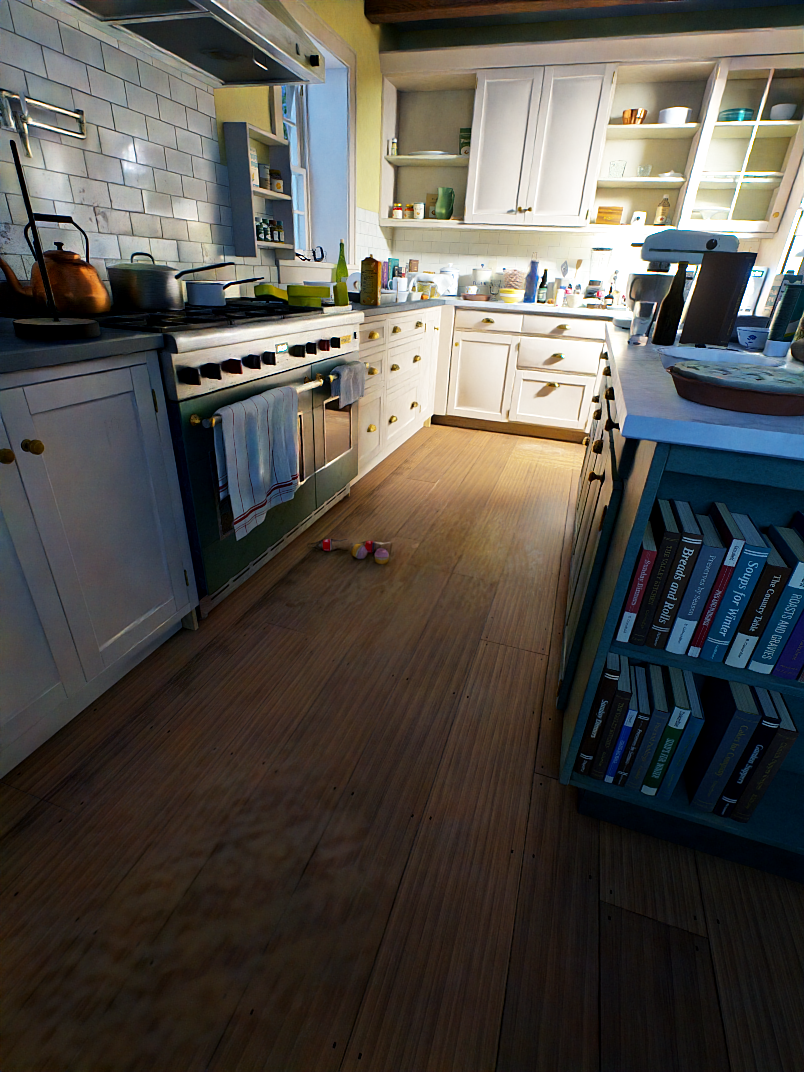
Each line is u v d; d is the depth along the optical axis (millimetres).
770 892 1043
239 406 1483
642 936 961
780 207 3081
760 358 1126
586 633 1168
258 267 2590
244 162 2215
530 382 3717
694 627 901
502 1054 805
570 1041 823
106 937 917
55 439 1085
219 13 1453
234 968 886
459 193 3865
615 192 3568
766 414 768
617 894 1025
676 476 973
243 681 1495
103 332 1221
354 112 3162
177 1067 774
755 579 834
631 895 1025
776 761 960
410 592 1952
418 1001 859
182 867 1030
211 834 1092
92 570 1239
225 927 940
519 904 1000
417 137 3796
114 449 1233
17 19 1394
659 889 1037
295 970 888
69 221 1411
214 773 1222
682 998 880
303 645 1649
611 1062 803
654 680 1076
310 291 2144
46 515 1089
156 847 1062
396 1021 834
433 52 3253
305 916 963
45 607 1128
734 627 879
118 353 1148
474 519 2562
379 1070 782
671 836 1117
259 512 1681
